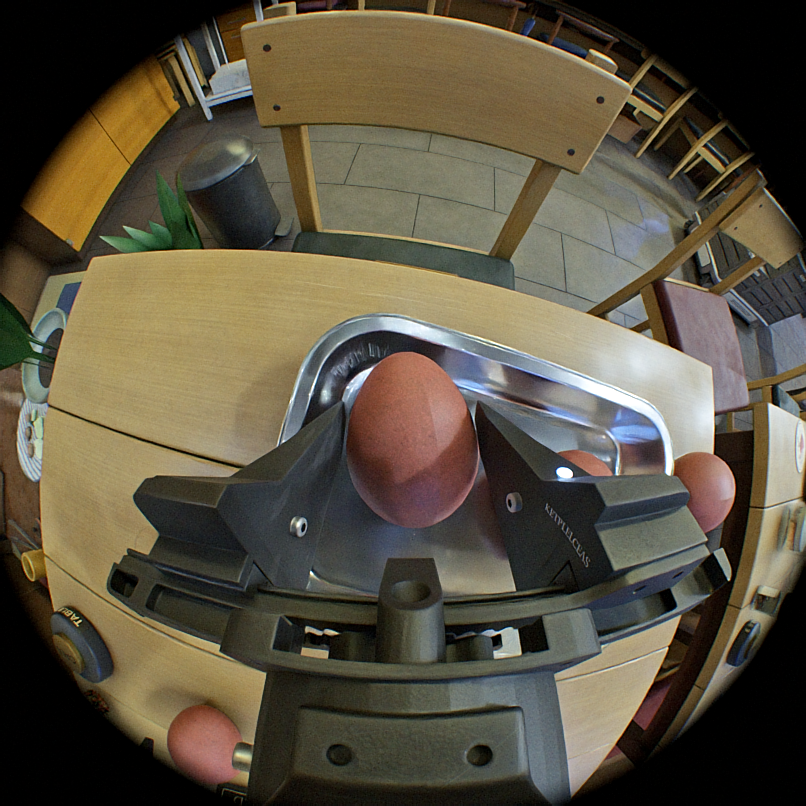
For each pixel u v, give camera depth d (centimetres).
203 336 16.1
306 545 9.0
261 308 16.7
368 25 13.3
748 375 107.2
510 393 16.4
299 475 8.4
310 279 17.1
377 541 15.4
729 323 53.3
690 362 19.2
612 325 18.6
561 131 22.2
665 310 52.1
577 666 15.1
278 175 95.5
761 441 21.2
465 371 15.3
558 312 18.3
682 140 109.6
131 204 89.3
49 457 13.6
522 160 107.1
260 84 18.7
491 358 13.4
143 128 76.7
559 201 104.9
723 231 30.7
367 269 17.5
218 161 53.0
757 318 98.7
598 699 14.6
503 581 15.6
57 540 12.7
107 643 12.0
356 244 45.2
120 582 5.3
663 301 52.1
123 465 14.5
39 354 22.9
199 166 52.2
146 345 15.7
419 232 95.8
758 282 77.9
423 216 96.9
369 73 18.8
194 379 15.8
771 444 19.9
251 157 56.6
